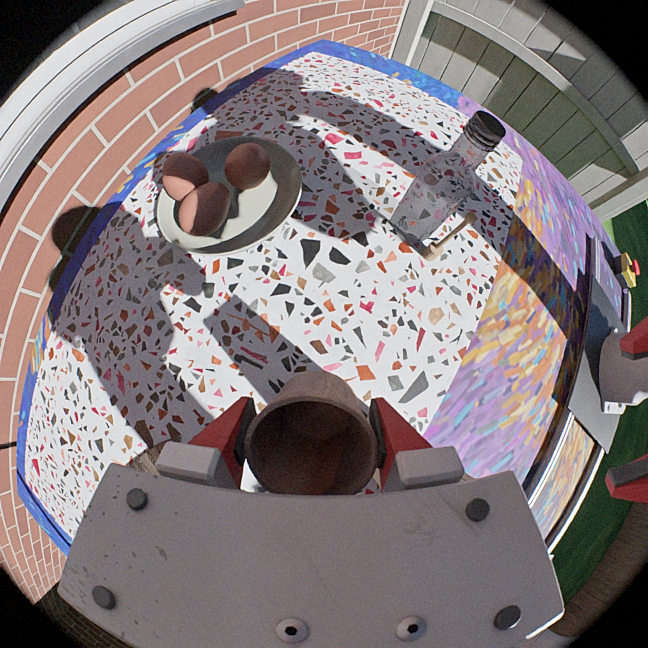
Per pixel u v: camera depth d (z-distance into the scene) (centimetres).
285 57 37.1
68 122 15.7
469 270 32.8
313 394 8.7
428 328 31.3
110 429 26.7
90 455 25.7
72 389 26.6
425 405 30.2
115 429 26.8
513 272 33.8
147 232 30.2
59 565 37.0
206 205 25.3
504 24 32.2
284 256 31.0
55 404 25.9
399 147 34.6
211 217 26.3
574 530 116.9
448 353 31.2
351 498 5.1
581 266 36.1
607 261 38.0
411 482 6.1
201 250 29.1
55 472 24.1
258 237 30.4
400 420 9.1
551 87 50.5
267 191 31.5
